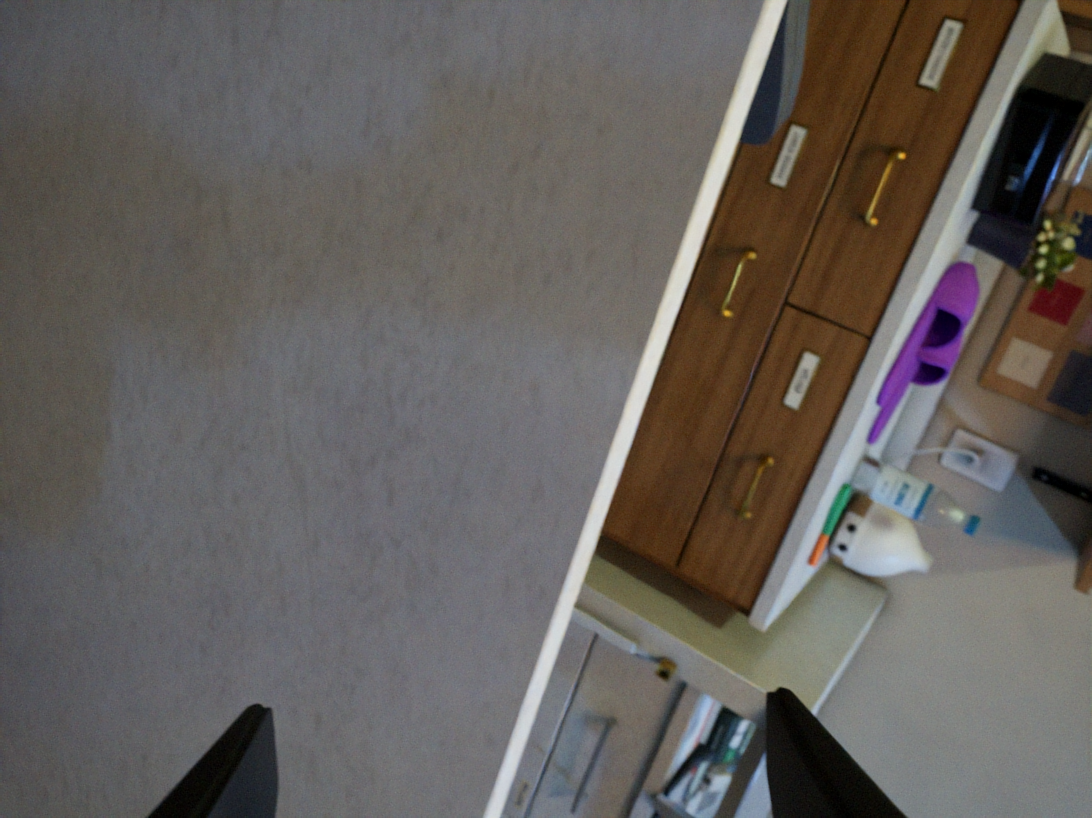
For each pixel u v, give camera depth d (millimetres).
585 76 424
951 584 1931
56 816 766
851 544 1753
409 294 495
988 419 1857
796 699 120
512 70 442
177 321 587
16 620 743
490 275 468
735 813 1532
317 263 522
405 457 516
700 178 406
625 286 433
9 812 804
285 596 584
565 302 450
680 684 1618
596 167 429
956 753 1971
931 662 1971
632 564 1759
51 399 667
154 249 586
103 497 658
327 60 494
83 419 653
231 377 572
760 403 1534
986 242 1586
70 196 617
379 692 558
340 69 491
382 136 485
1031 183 1397
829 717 2092
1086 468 1787
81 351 640
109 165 592
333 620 566
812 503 1512
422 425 506
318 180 511
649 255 424
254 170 533
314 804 605
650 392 1625
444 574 517
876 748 2051
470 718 527
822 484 1500
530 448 474
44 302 651
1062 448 1802
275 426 561
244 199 541
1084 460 1787
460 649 521
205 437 594
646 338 432
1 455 711
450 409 495
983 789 1955
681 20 398
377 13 473
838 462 1483
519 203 452
